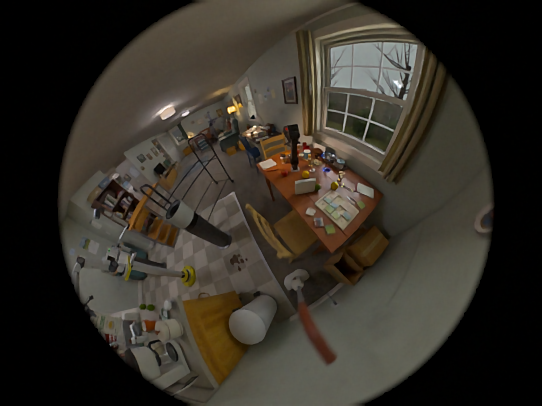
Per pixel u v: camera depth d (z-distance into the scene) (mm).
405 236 527
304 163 1077
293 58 540
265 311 606
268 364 210
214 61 543
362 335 174
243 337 378
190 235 1650
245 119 3082
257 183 2119
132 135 893
